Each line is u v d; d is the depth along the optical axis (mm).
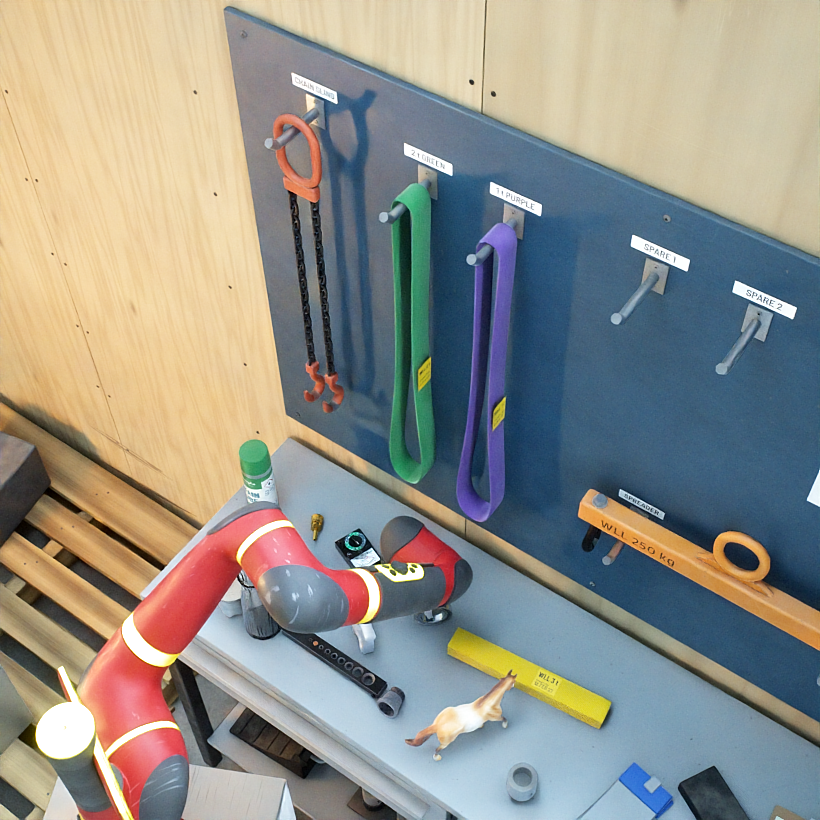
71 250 2857
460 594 2144
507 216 1832
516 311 1978
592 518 2128
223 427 3012
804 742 2319
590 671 2416
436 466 2475
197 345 2794
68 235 2813
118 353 3095
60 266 2955
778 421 1781
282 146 1892
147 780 1895
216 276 2525
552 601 2515
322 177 2050
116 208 2587
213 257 2480
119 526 3535
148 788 1894
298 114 1975
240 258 2418
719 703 2370
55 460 3686
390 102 1823
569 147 1686
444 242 1970
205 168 2275
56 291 3069
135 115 2298
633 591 2342
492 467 2205
